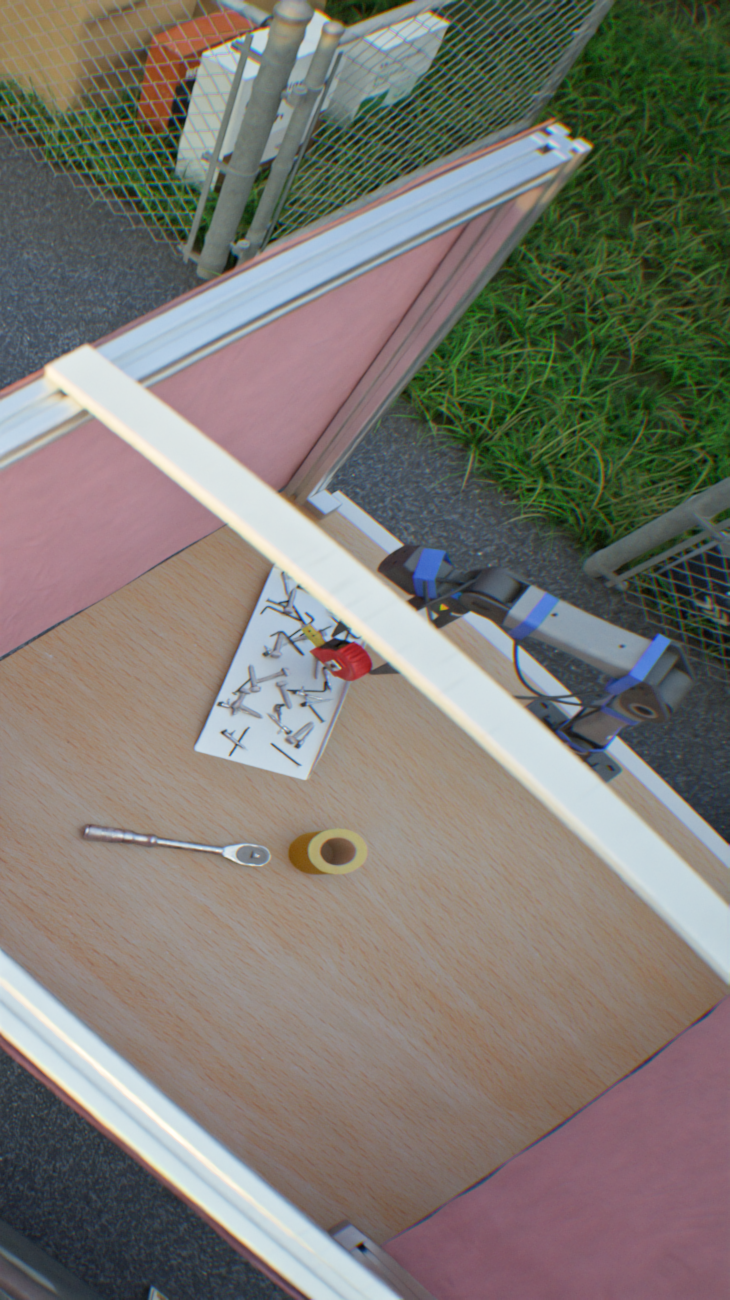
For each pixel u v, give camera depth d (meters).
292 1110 1.672
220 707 1.777
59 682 1.785
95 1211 2.440
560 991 1.700
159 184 2.591
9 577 1.343
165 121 2.776
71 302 2.820
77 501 1.191
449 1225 1.572
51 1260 1.761
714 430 2.709
